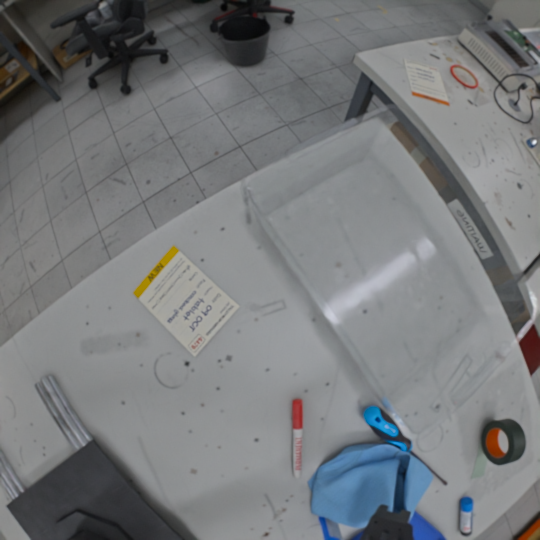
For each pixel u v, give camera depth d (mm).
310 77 1379
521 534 946
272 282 398
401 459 338
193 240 407
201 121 1330
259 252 404
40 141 1345
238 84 1371
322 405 372
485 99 483
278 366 381
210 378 378
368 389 375
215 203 415
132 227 1244
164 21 1502
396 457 344
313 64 1399
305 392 375
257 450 362
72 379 375
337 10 1510
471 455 352
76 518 294
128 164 1297
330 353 383
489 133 466
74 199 1273
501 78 476
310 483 351
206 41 1443
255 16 1334
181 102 1355
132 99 1370
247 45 1200
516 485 336
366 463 350
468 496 339
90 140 1330
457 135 462
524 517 969
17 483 328
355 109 651
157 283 396
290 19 1424
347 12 1508
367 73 509
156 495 347
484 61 487
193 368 380
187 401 373
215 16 1496
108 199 1268
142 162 1297
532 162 458
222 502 347
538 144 468
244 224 410
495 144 462
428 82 482
